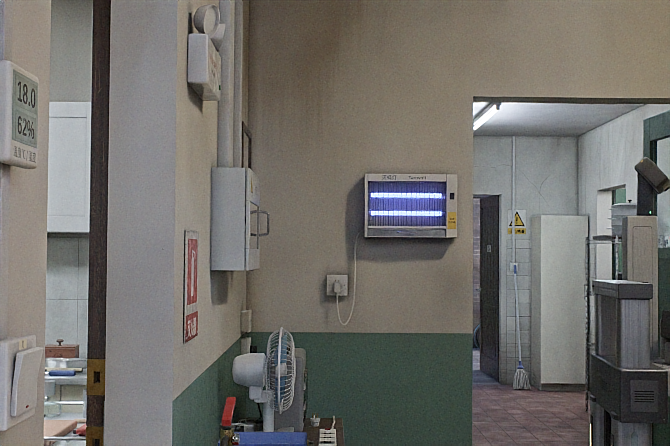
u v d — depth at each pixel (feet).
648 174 10.269
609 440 10.453
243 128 10.845
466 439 12.229
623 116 27.487
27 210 3.354
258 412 12.209
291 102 12.344
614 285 9.570
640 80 12.405
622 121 27.577
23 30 3.296
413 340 12.260
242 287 11.700
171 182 6.553
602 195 30.152
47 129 3.584
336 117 12.345
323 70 12.362
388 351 12.252
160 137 6.562
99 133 6.617
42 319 3.540
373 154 12.335
